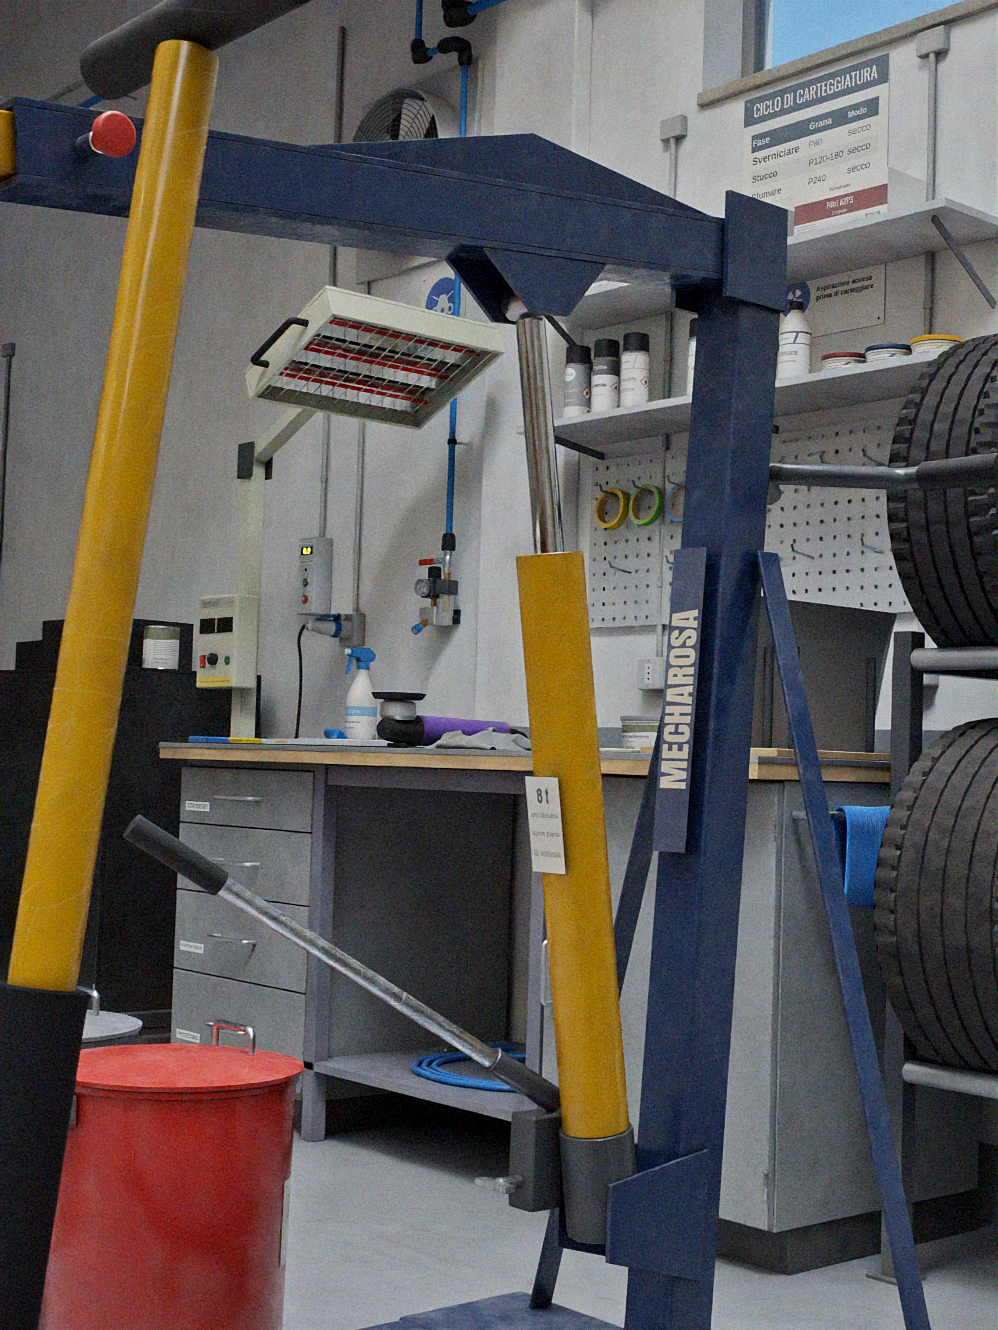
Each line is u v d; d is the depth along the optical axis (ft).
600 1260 10.619
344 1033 14.036
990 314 12.308
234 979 14.629
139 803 17.336
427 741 13.581
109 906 17.105
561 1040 6.267
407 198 5.748
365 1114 14.167
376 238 5.762
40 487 22.723
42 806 2.649
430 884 14.621
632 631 14.698
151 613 20.477
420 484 16.915
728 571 6.689
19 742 18.457
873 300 13.048
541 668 6.181
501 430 15.780
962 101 12.588
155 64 2.819
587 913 6.203
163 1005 17.458
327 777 13.801
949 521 9.943
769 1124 10.340
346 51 18.260
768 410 6.854
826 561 13.173
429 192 5.807
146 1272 7.246
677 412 13.612
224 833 14.795
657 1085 6.587
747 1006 10.508
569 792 6.180
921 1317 6.097
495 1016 15.039
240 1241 7.401
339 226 5.575
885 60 13.100
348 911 14.086
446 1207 11.767
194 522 19.900
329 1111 13.945
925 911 9.821
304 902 13.893
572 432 14.563
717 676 6.638
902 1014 10.145
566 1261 10.573
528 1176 6.321
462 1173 12.759
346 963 6.176
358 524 17.523
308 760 13.616
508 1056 6.374
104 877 17.085
